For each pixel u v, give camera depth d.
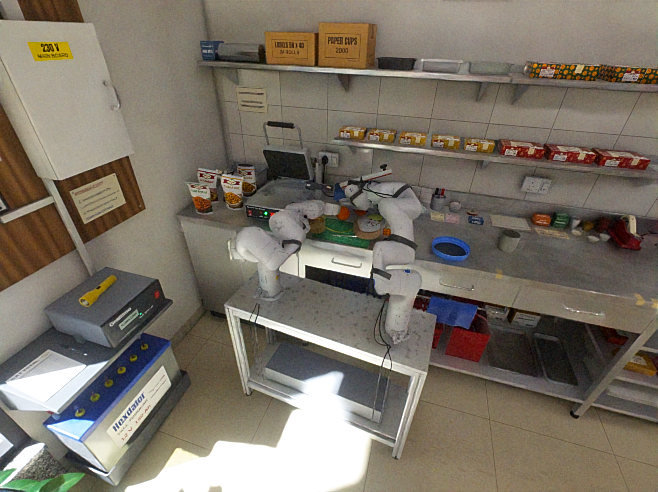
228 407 1.785
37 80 1.007
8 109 1.017
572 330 2.106
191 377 1.934
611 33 1.376
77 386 1.098
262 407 1.790
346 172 2.071
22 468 1.231
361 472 1.534
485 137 1.728
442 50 1.584
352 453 1.603
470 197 1.908
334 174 2.103
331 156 2.010
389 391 1.725
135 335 1.289
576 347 1.990
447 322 1.656
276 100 1.956
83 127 1.168
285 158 1.755
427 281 1.577
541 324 2.145
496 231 1.737
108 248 1.503
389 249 1.156
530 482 1.513
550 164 1.515
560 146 1.579
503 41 1.497
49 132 1.066
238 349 1.605
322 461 1.569
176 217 1.901
